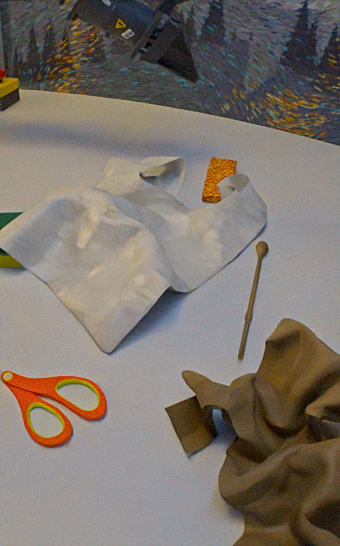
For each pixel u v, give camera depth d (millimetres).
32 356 405
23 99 864
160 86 833
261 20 683
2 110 812
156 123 795
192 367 413
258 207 559
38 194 599
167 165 653
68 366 402
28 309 447
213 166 661
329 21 646
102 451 344
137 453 345
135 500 315
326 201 648
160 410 377
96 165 665
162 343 431
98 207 485
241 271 516
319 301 490
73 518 298
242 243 543
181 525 303
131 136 747
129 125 781
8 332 423
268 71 750
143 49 510
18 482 314
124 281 439
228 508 315
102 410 364
